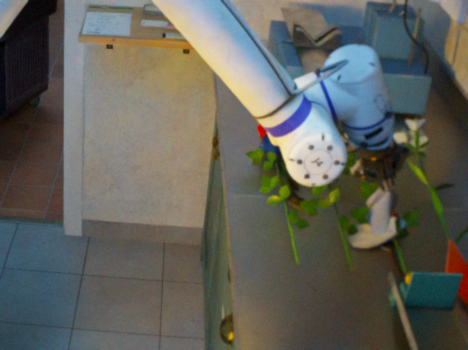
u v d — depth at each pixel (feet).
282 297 4.467
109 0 8.577
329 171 3.976
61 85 14.336
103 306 8.850
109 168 9.586
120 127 9.304
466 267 4.628
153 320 8.646
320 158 3.943
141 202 9.767
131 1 8.555
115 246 9.901
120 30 7.862
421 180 5.526
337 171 3.974
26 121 12.998
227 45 3.771
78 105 9.201
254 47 3.819
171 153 9.395
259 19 8.486
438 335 3.976
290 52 6.864
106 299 8.963
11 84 12.410
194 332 8.472
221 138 6.243
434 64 7.326
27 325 8.531
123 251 9.808
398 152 4.773
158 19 8.203
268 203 5.281
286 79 3.840
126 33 7.790
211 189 8.873
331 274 4.663
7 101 12.429
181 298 8.996
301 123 3.955
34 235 10.081
